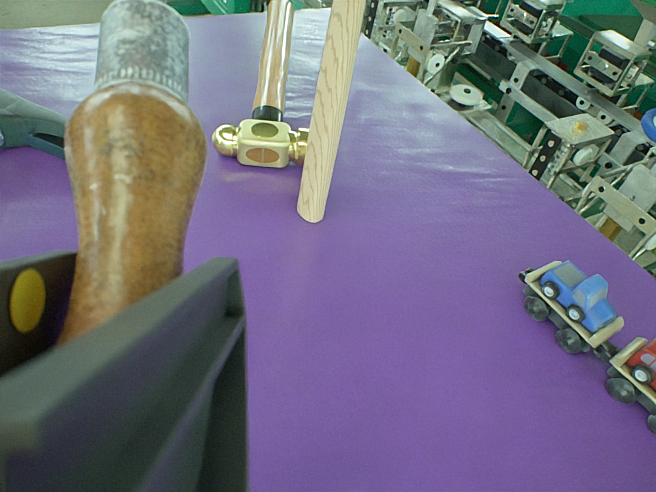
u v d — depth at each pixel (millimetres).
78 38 566
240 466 79
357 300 372
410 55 898
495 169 518
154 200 94
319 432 300
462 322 374
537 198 495
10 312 76
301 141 446
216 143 447
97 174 93
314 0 1087
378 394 323
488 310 386
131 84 100
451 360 349
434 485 289
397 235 427
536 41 850
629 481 309
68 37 564
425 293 387
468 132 559
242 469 79
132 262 88
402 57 976
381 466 292
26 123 412
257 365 323
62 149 417
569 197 719
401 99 586
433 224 444
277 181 451
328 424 304
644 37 749
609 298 415
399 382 331
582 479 305
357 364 335
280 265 384
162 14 112
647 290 429
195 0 2153
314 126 364
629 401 338
